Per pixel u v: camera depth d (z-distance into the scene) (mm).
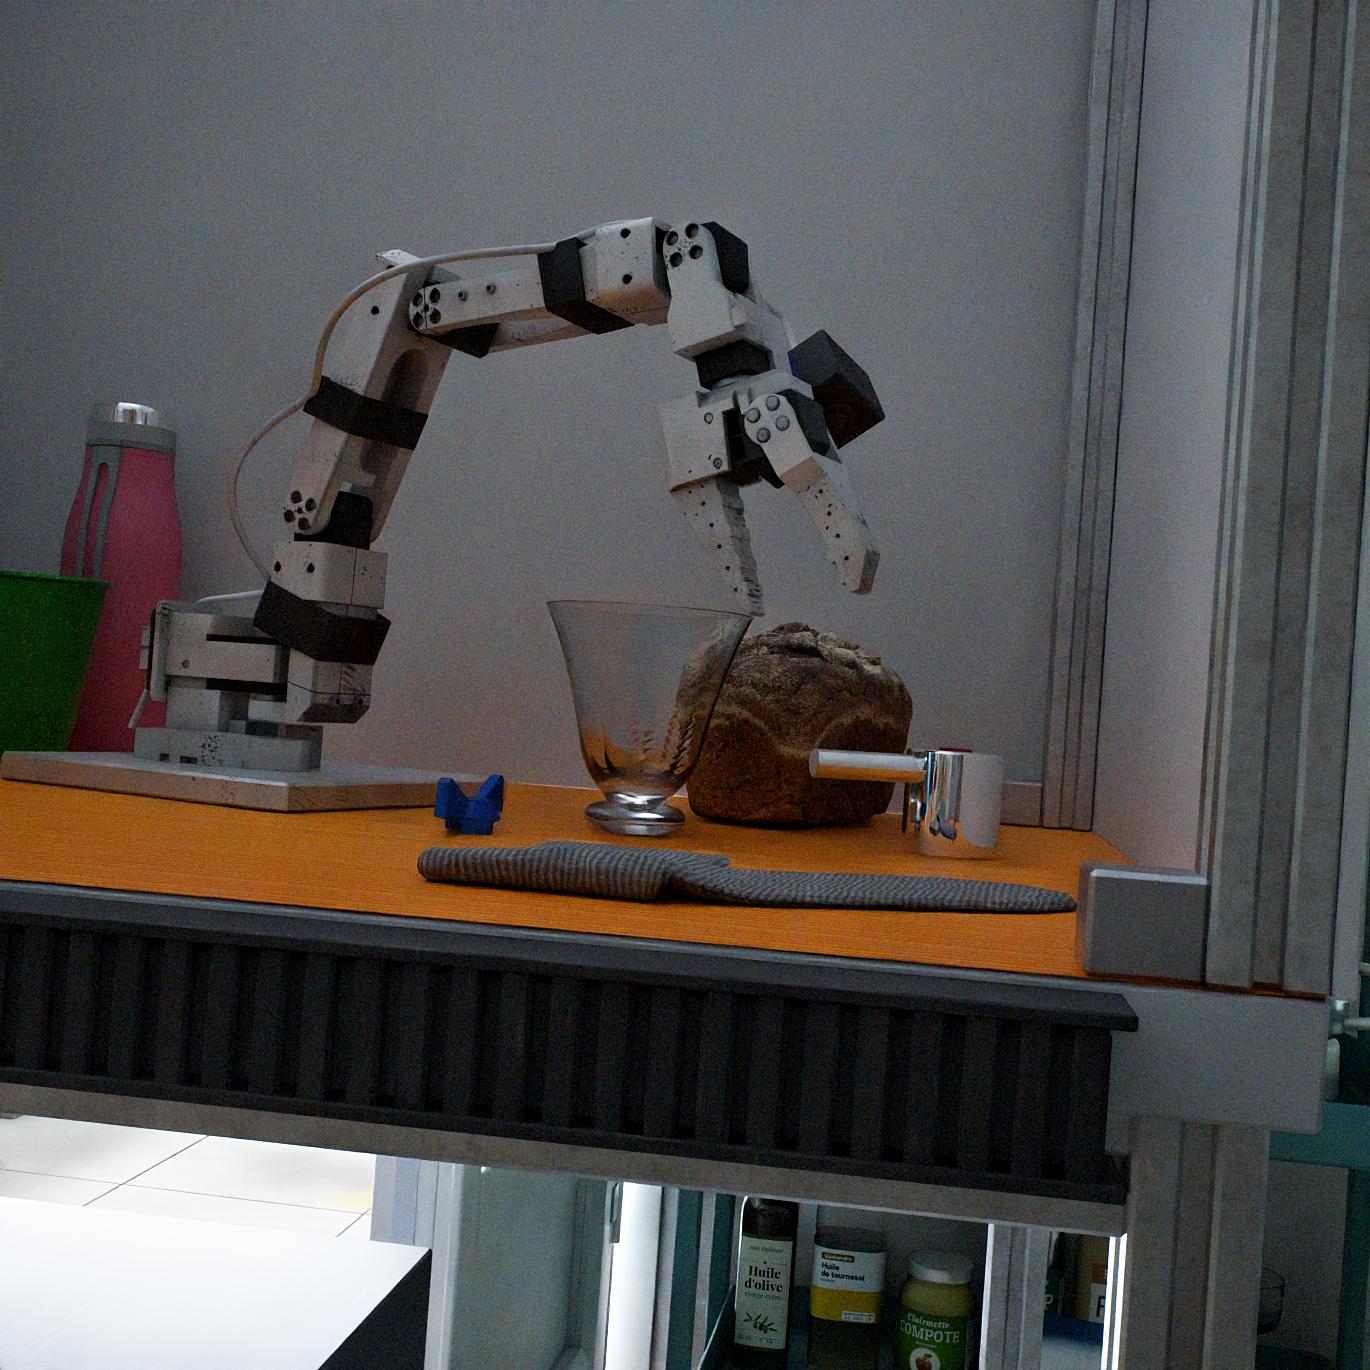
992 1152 386
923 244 1031
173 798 738
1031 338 1020
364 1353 744
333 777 769
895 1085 389
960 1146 385
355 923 433
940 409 1027
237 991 409
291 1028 409
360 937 410
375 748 1070
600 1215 1817
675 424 712
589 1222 1808
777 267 1042
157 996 414
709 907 495
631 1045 397
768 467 718
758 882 540
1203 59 738
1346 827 403
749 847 711
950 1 1032
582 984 398
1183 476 710
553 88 1065
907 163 1033
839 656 857
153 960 414
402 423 809
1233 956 406
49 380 1106
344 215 1081
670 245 713
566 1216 1765
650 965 399
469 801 680
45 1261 787
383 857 568
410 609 1069
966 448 1024
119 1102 454
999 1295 966
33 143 1112
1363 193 406
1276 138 409
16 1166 2636
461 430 1067
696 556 1045
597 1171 435
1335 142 413
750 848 706
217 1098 407
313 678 788
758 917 480
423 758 1065
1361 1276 1700
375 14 1082
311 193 1085
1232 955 406
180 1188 2585
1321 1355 1752
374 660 825
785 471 685
